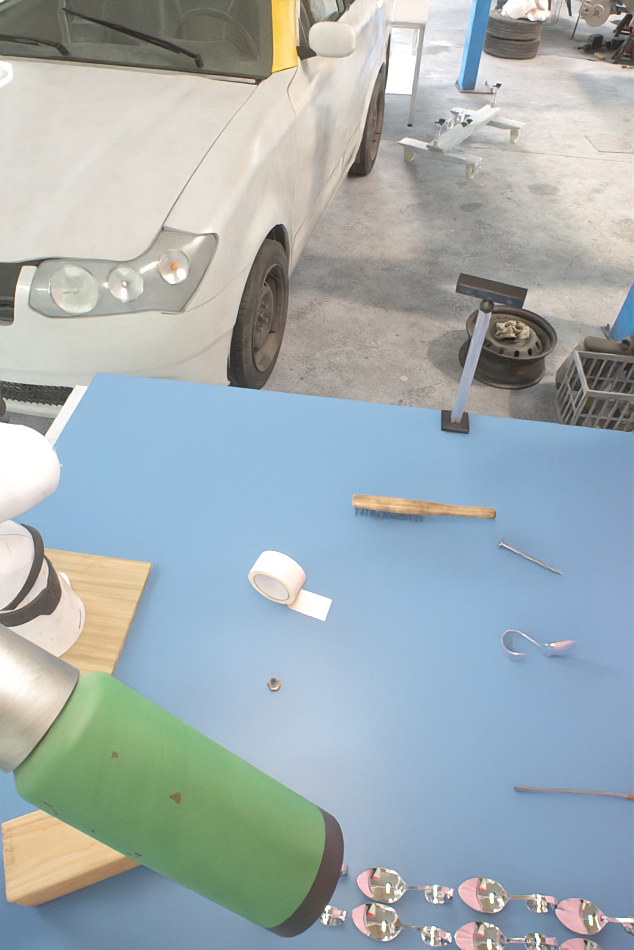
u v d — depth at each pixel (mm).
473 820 804
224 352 2142
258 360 2581
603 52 6848
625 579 1067
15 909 718
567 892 750
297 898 401
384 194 3998
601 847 785
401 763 851
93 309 1771
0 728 346
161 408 1323
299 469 1217
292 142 2287
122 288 1769
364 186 4072
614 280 3368
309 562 1071
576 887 754
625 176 4379
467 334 2966
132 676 922
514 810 813
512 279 3330
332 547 1094
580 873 764
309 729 878
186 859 377
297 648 962
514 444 1285
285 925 405
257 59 2328
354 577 1053
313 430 1292
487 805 817
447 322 3028
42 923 710
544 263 3463
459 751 864
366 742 869
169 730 398
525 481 1215
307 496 1171
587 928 720
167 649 953
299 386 2662
